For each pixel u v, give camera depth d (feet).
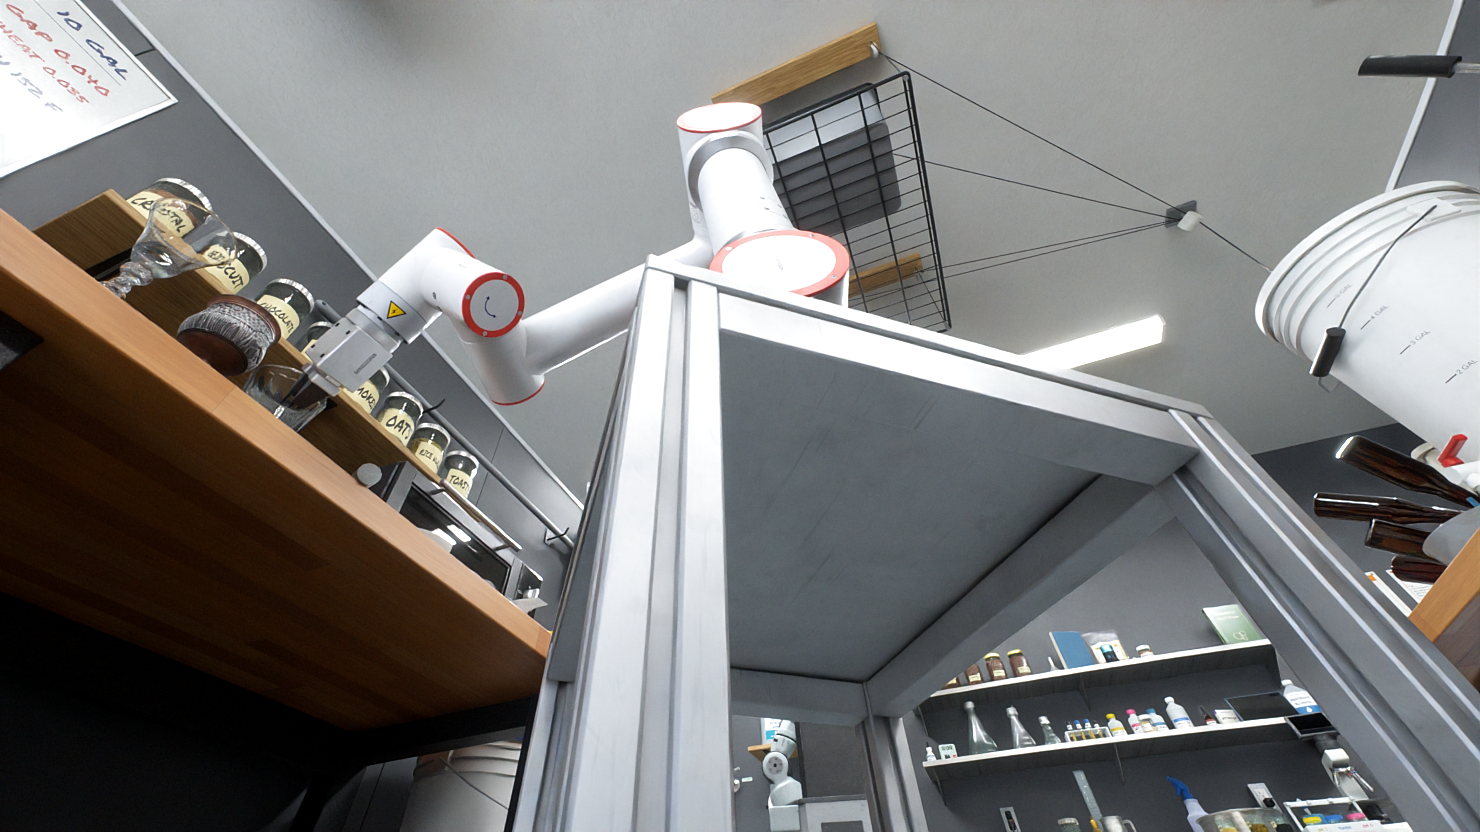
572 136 7.322
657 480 0.689
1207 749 8.909
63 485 2.113
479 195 7.808
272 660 3.071
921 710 10.514
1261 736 8.552
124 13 4.084
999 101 7.125
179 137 4.177
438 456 5.022
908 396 1.075
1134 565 10.983
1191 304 9.156
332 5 6.383
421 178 7.643
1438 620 3.031
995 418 1.116
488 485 6.204
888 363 1.054
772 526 1.542
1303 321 3.308
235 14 6.437
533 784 1.665
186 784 3.184
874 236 8.302
